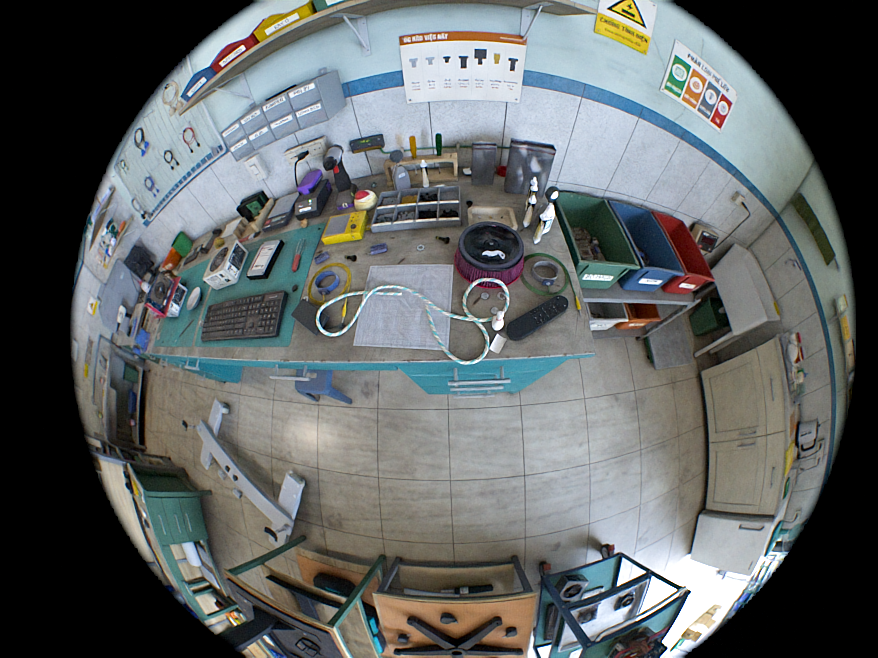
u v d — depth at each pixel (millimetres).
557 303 546
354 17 164
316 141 561
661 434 1177
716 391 1071
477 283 574
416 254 617
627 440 1184
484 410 1281
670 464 1088
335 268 606
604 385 1320
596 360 1380
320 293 566
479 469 1161
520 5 164
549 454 1182
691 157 527
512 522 1039
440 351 519
